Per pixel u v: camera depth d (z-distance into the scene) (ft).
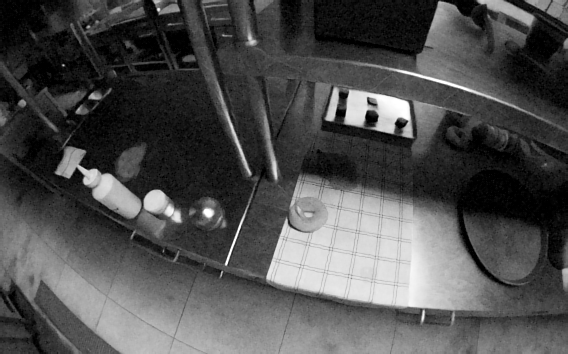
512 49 0.896
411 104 2.268
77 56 7.351
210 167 1.966
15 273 3.585
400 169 1.869
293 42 0.839
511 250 1.362
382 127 2.134
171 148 2.118
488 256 1.372
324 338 3.333
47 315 3.163
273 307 3.675
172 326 3.434
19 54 7.958
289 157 1.984
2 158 6.563
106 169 2.025
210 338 3.350
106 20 5.872
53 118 7.585
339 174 1.817
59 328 3.045
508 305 1.139
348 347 3.212
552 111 0.629
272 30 0.922
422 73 0.710
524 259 1.296
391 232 1.572
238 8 0.697
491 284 1.261
